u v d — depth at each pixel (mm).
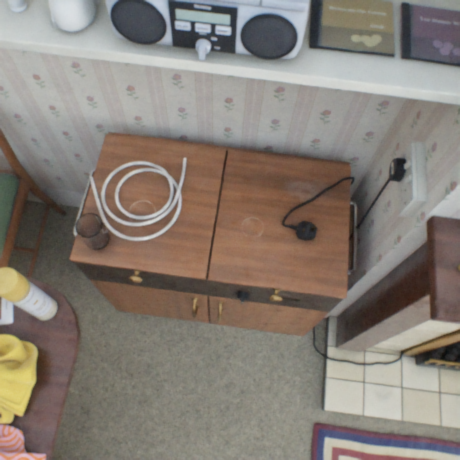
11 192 1519
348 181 1274
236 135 1355
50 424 987
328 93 1135
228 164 1284
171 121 1333
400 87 710
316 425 1674
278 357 1777
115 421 1668
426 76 720
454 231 898
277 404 1708
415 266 1074
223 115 1274
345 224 1222
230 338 1800
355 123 1229
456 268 868
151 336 1794
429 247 903
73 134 1469
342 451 1642
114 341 1782
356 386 1694
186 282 1223
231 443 1651
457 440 1675
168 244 1184
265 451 1644
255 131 1324
